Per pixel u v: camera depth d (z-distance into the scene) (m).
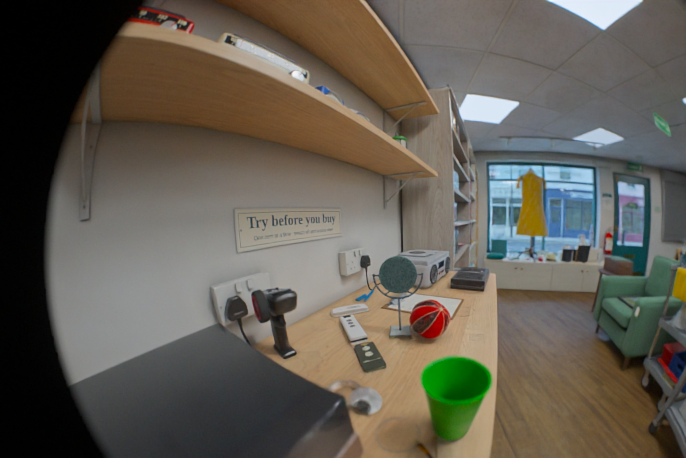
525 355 1.507
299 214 0.557
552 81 1.208
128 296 0.137
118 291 0.116
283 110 0.301
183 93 0.132
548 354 1.463
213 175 0.305
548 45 0.809
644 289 1.314
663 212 2.294
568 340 1.600
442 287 0.881
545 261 2.985
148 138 0.141
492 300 0.717
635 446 0.417
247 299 0.382
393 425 0.247
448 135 1.059
